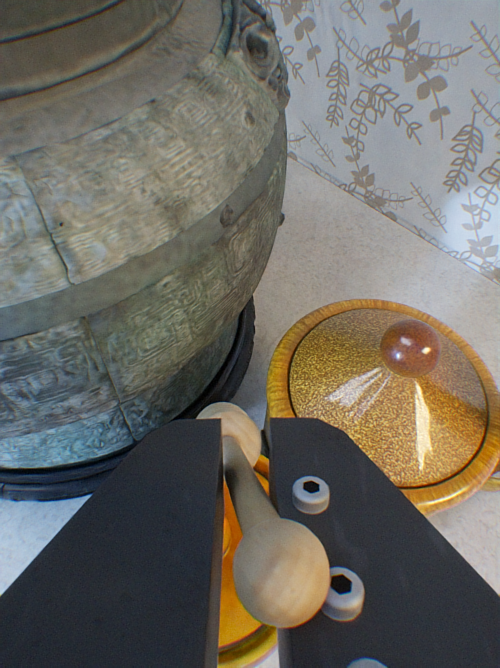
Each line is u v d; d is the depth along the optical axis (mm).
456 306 513
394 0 440
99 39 186
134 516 76
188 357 271
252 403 434
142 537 72
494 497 395
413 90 477
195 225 211
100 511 77
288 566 55
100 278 192
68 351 202
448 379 243
